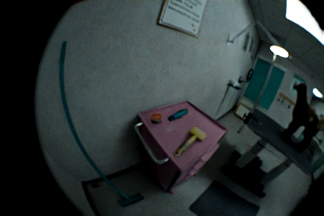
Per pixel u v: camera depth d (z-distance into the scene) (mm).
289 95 1628
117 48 299
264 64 2021
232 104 2500
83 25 110
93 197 260
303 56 809
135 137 645
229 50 946
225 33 733
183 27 445
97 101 337
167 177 470
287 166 515
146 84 512
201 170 1047
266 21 880
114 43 275
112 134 480
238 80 1788
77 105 249
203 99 1087
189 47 573
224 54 915
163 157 404
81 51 174
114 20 208
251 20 969
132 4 206
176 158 358
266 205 413
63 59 100
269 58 1861
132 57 375
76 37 116
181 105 741
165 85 614
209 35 623
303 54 752
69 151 217
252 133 1976
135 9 233
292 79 1460
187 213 515
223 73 1121
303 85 388
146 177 804
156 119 497
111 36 246
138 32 321
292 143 533
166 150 364
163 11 314
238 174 949
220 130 583
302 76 1153
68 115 169
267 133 626
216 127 602
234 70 1355
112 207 306
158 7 290
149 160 667
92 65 248
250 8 760
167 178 478
